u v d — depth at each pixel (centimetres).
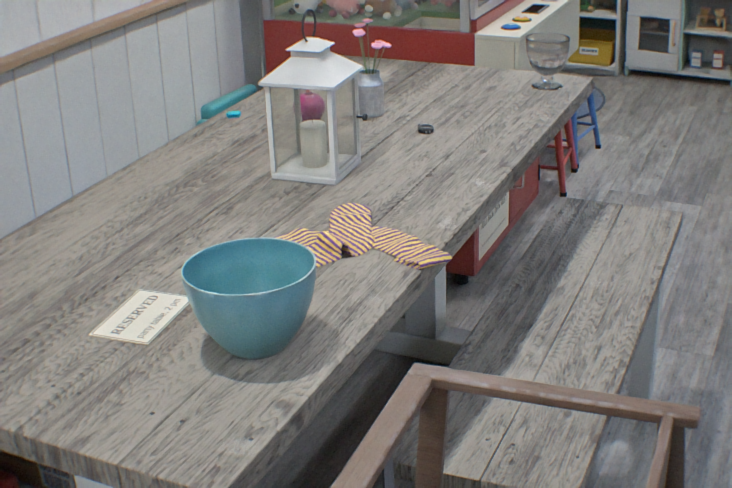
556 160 423.8
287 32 310.9
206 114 285.5
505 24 292.5
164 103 278.5
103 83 252.4
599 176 406.2
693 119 470.1
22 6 227.6
